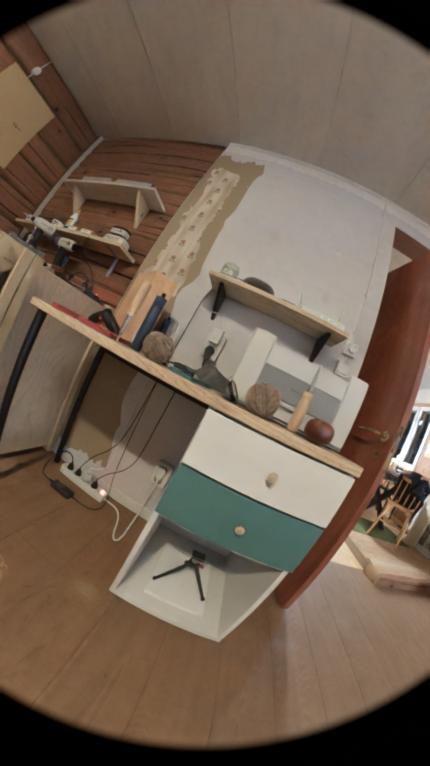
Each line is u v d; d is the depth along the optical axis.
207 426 0.512
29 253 0.579
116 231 1.136
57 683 0.143
